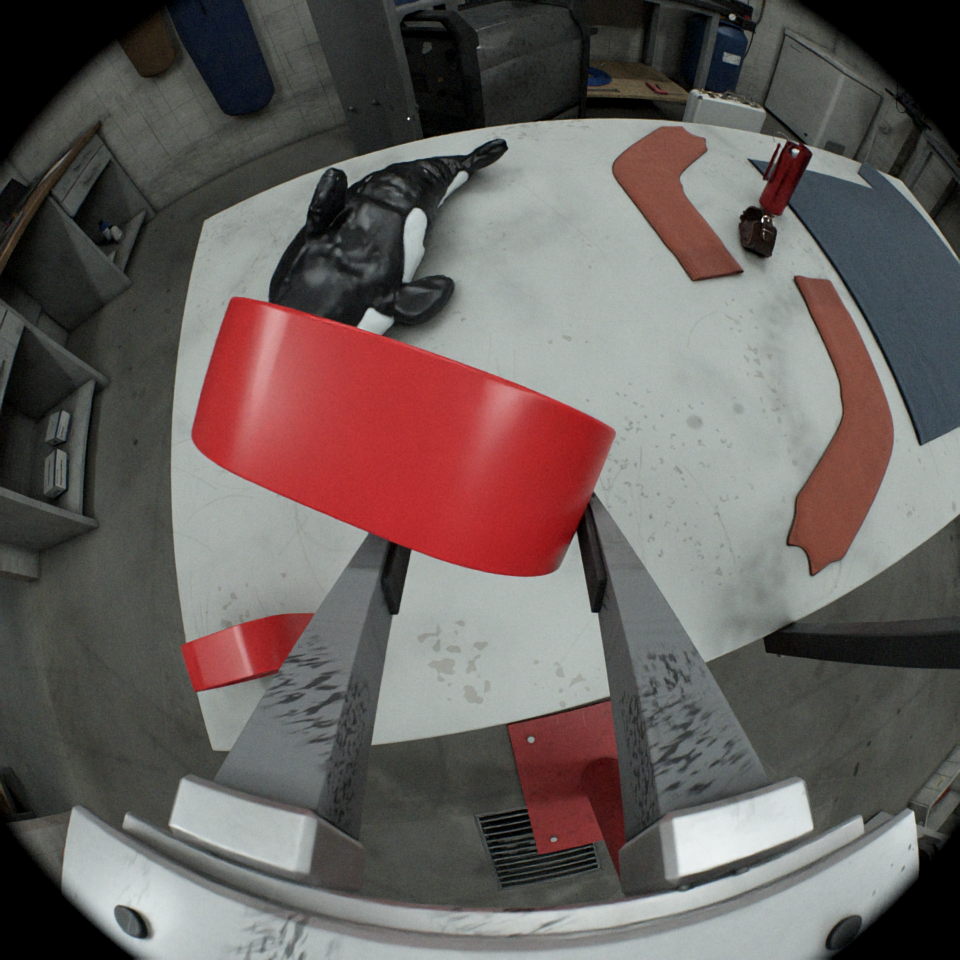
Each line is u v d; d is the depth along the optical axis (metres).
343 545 0.393
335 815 0.054
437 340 0.436
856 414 0.382
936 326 0.404
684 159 0.491
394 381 0.083
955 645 0.122
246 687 0.366
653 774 0.053
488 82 0.818
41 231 0.896
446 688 0.357
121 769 1.018
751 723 0.968
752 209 0.417
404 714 0.353
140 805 0.979
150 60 0.696
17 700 1.084
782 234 0.454
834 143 1.382
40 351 1.000
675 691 0.064
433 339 0.436
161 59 0.737
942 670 0.877
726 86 1.329
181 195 1.705
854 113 1.054
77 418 1.272
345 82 0.757
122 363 1.428
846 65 0.757
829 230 0.452
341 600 0.086
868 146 1.273
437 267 0.460
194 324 0.477
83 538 1.248
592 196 0.478
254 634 0.273
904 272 0.432
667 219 0.458
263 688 0.365
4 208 0.682
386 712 0.355
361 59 0.695
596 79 1.373
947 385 0.379
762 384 0.402
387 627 0.098
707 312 0.426
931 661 0.142
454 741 1.029
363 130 0.941
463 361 0.428
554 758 0.989
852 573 0.347
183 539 0.406
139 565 1.202
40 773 0.980
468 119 0.901
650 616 0.079
